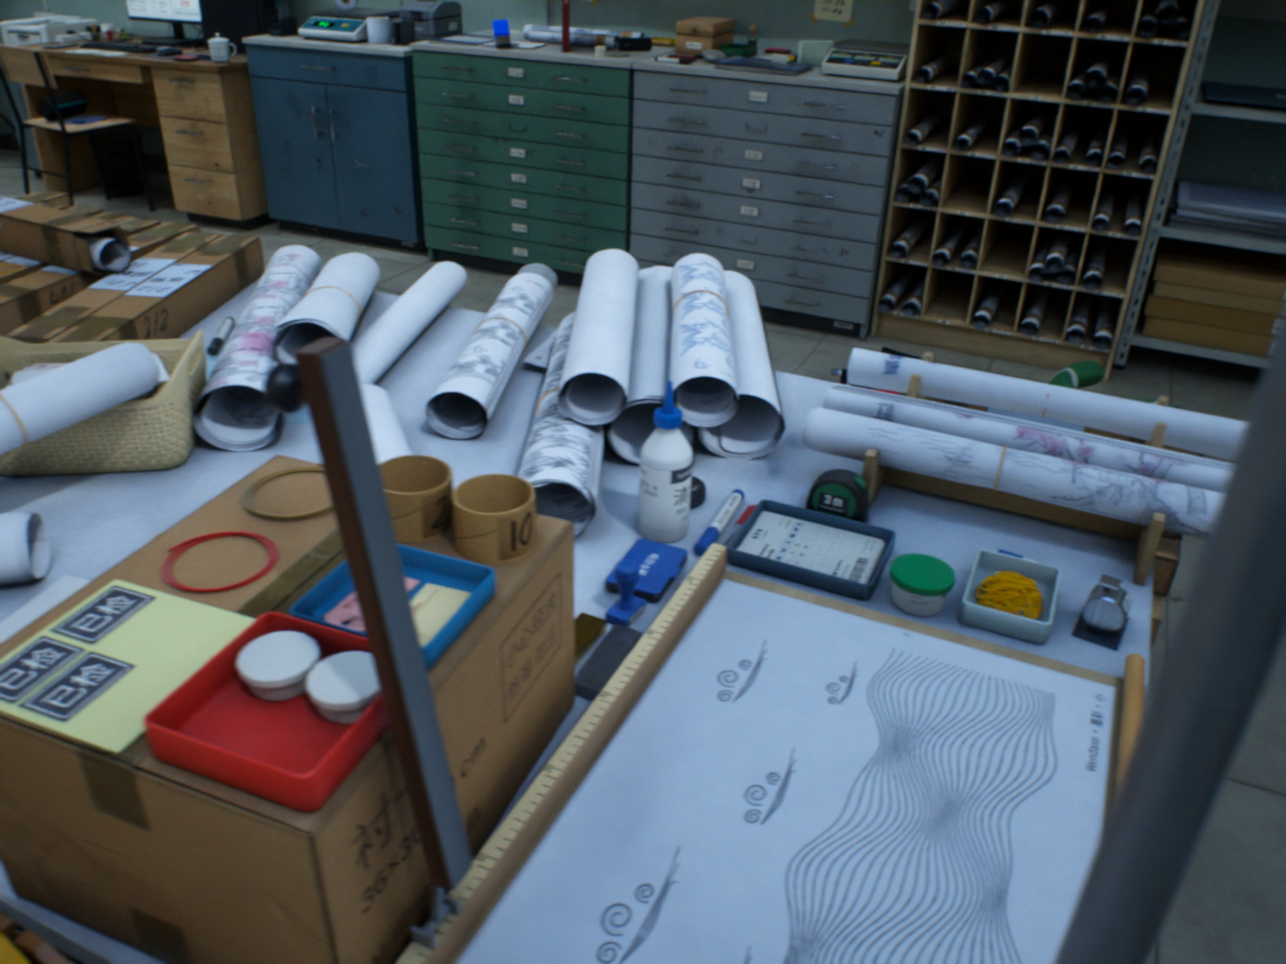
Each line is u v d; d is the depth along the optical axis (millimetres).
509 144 4083
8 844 715
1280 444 185
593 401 1340
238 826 590
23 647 696
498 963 708
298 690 656
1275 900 1689
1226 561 199
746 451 1396
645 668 958
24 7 5755
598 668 981
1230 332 3480
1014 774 877
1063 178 3769
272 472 918
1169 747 220
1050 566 1130
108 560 1141
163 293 1676
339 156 4530
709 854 796
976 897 765
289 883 598
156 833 629
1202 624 206
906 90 3429
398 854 672
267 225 4964
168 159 4827
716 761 883
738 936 732
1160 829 228
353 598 750
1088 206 3635
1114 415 1363
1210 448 1332
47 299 1707
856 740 909
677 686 966
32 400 1141
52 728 628
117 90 5493
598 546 1193
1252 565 195
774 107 3580
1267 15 3396
